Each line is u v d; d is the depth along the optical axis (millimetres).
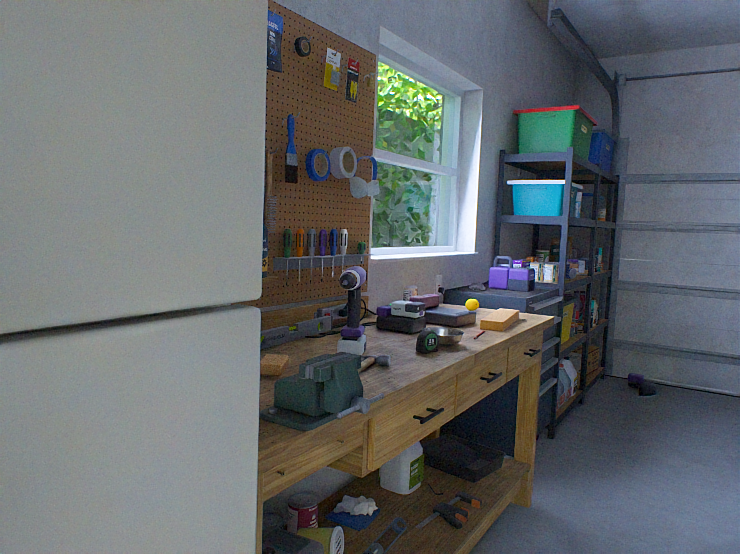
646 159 4961
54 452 561
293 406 1141
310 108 1992
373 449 1362
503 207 3868
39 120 524
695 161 4765
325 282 2149
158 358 658
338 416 1031
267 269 1869
